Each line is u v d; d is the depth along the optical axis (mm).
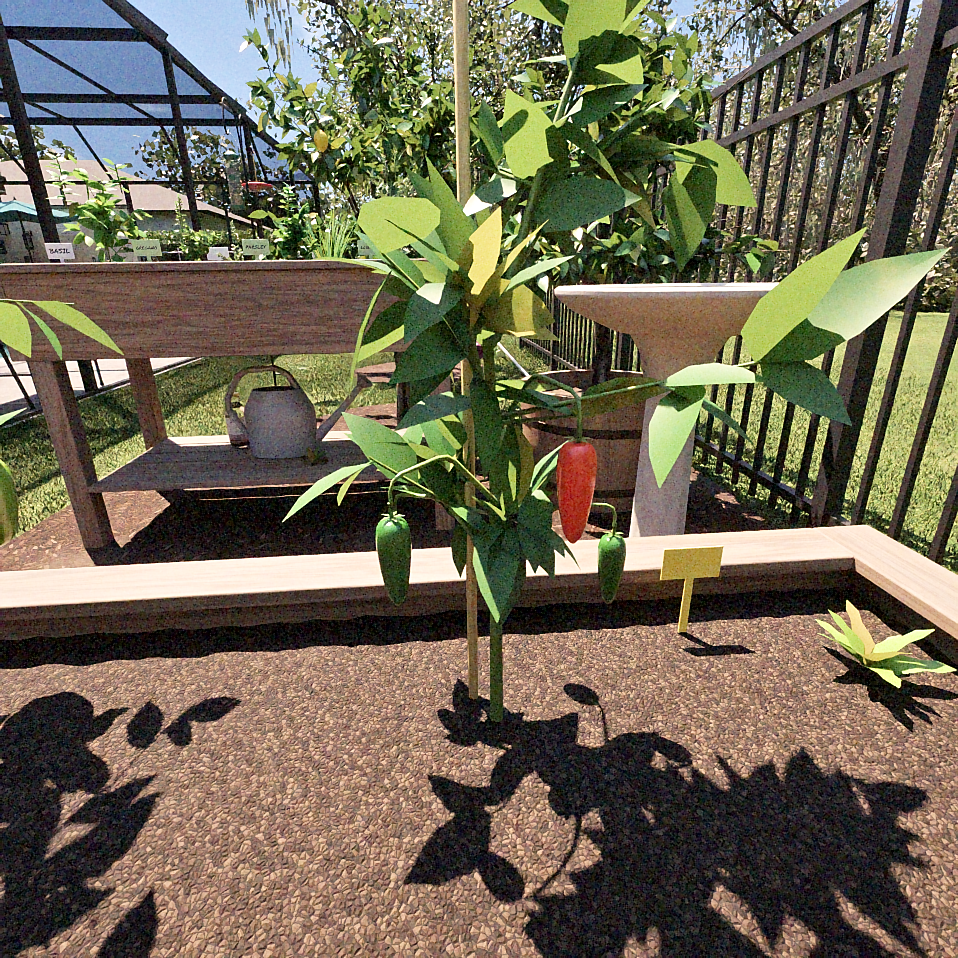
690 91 1395
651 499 1162
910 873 381
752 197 423
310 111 2138
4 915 366
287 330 1440
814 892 371
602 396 355
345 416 441
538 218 375
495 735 502
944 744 486
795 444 2435
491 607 424
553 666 592
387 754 487
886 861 389
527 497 441
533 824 423
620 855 398
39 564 1515
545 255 1486
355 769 470
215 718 529
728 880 379
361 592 633
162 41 5147
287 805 440
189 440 1980
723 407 3206
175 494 2005
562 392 2029
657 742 493
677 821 422
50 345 1401
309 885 383
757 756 477
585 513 335
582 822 422
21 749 497
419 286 332
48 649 630
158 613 657
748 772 464
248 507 1881
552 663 596
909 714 520
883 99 1196
